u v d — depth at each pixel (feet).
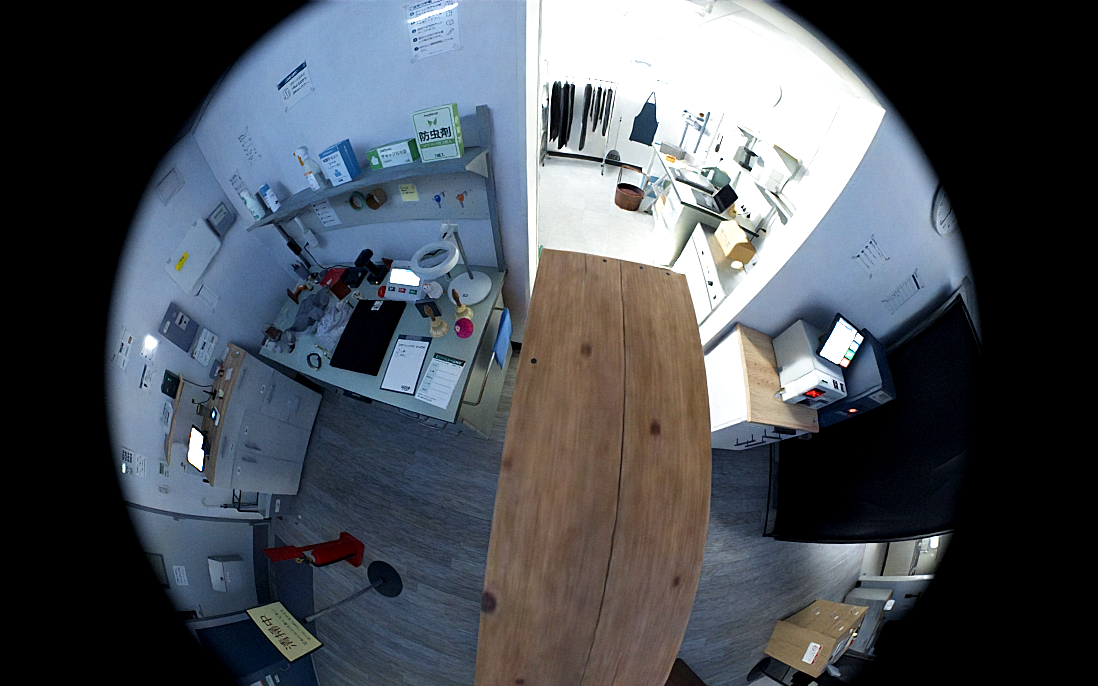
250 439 2.760
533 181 2.427
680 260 5.955
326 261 3.743
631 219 8.512
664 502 0.944
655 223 8.539
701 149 6.903
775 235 3.821
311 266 3.795
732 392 3.297
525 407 1.107
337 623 2.771
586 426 1.080
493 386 4.639
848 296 1.777
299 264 3.359
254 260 2.902
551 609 0.750
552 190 9.221
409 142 1.508
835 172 0.754
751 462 4.965
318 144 1.398
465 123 1.578
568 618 0.730
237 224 1.965
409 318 3.177
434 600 3.653
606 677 0.556
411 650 2.884
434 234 3.090
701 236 4.705
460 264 3.584
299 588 2.936
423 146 1.499
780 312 2.795
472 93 1.262
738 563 3.888
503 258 3.307
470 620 3.514
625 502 0.949
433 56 0.807
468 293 3.248
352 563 3.652
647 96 6.497
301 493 4.238
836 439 2.817
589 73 6.006
